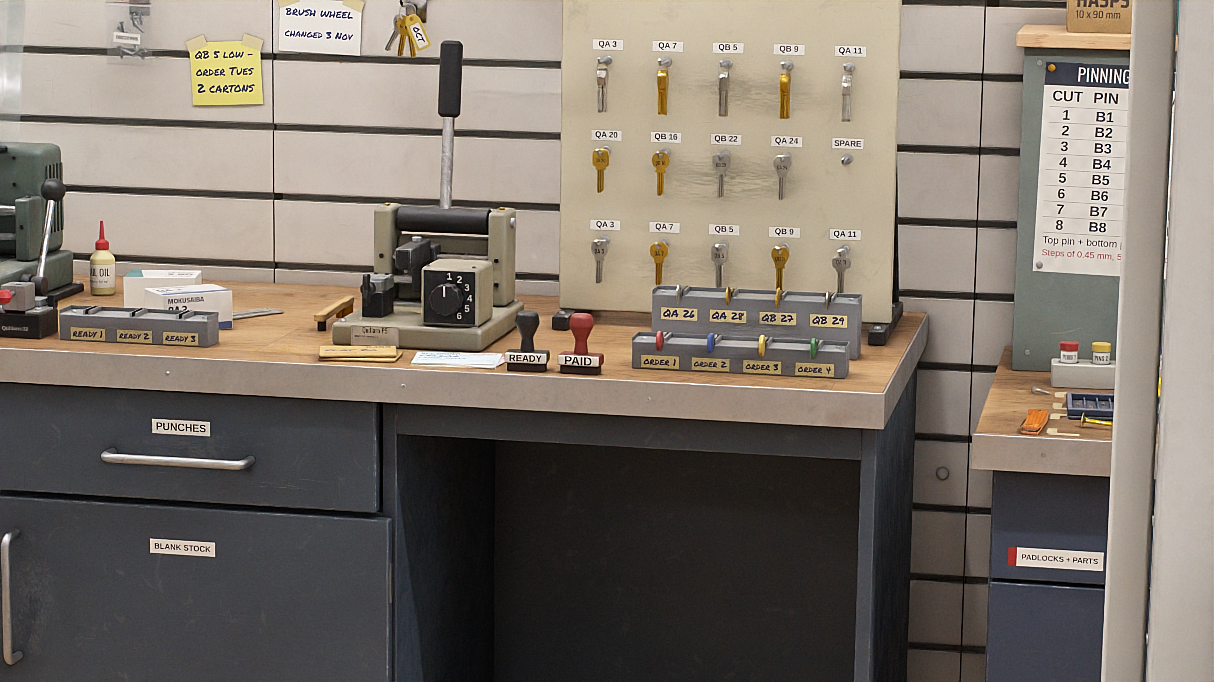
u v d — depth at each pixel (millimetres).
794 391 3200
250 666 3415
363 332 3425
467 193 3861
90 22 3931
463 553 3712
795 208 3533
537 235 3851
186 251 3960
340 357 3332
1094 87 3473
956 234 3733
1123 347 1013
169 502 3424
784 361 3273
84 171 3971
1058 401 3353
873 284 3529
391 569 3364
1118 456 1020
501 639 3908
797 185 3528
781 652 3828
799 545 3797
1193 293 963
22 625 3468
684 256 3573
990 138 3702
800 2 3488
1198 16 947
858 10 3475
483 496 3810
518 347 3444
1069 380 3437
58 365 3380
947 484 3792
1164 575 982
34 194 3730
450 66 3567
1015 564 3209
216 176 3932
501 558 3888
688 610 3845
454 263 3432
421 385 3290
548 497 3859
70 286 3803
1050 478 3184
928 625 3831
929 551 3813
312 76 3878
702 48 3523
